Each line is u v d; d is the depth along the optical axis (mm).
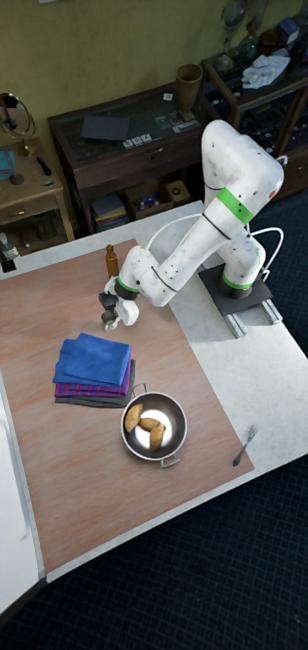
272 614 1775
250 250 1289
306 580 1830
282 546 1883
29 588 999
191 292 1562
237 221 977
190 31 2051
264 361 1414
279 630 1756
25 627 1759
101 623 1755
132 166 1982
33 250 2482
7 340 1454
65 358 1395
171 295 1125
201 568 1838
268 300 1494
